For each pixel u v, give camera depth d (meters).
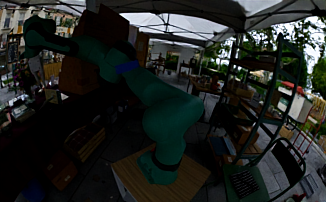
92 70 0.772
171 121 0.258
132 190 0.369
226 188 0.481
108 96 1.064
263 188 0.414
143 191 0.375
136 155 0.561
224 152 1.197
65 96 0.641
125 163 0.496
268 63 0.510
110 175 0.869
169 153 0.353
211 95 4.194
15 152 0.143
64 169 0.590
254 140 0.805
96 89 0.875
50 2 0.568
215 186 0.886
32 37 0.141
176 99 0.323
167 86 0.380
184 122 0.286
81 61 0.618
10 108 0.265
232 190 0.461
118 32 0.973
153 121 0.255
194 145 1.493
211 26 2.462
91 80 0.789
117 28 0.928
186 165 0.543
